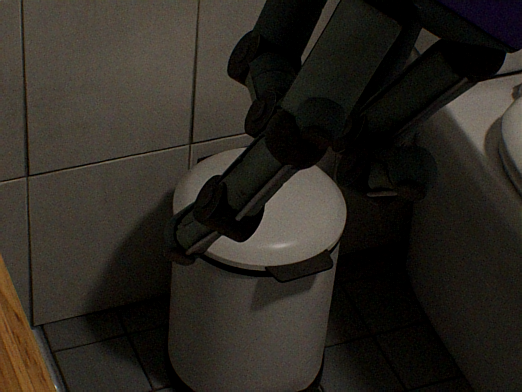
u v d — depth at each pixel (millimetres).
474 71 467
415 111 484
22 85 1711
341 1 454
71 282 1940
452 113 1695
